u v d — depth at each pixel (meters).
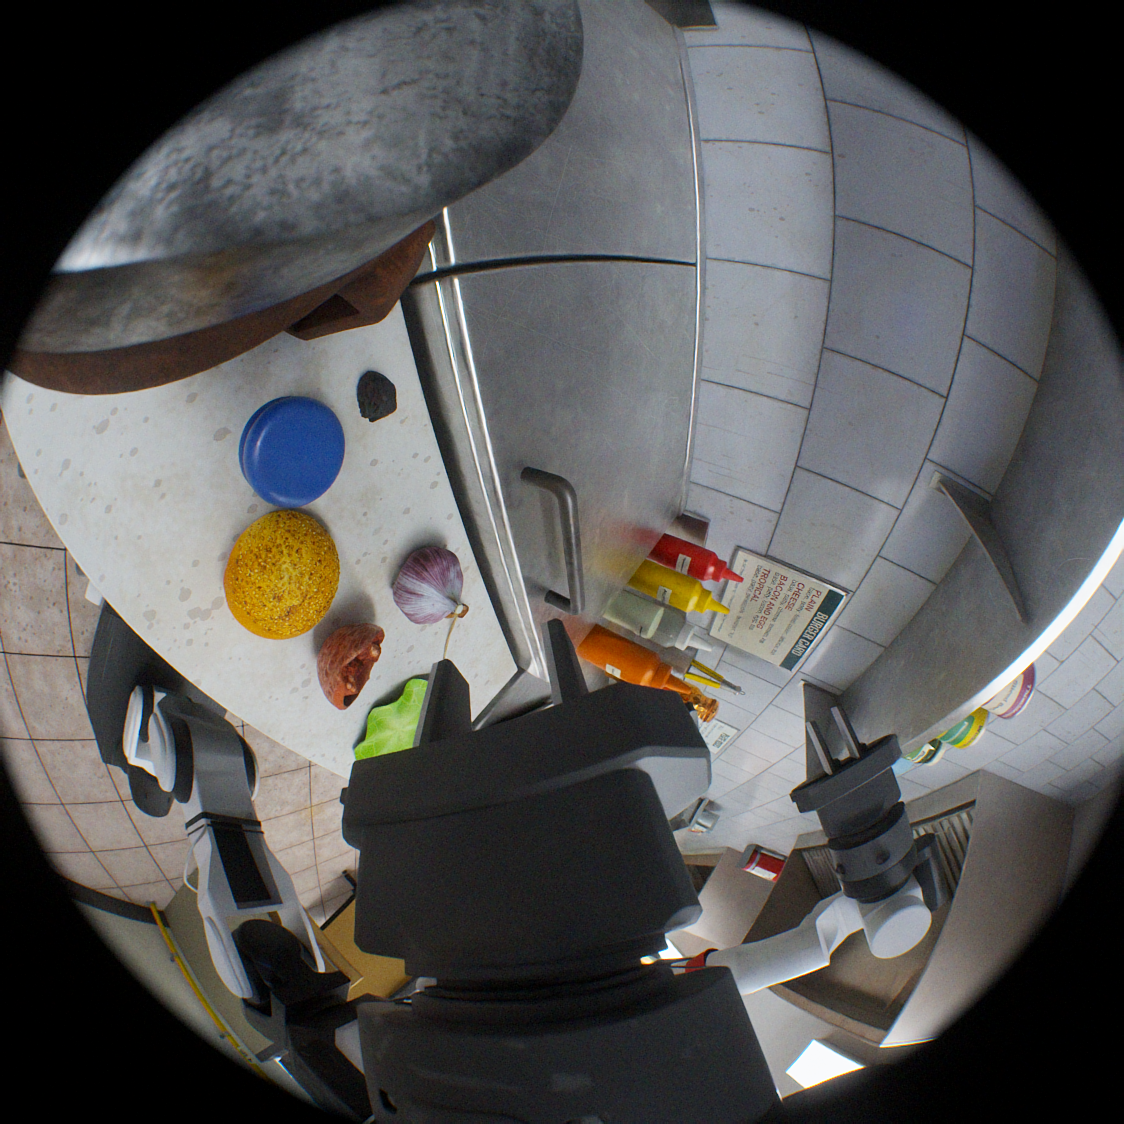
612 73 0.095
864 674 0.639
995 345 0.172
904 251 0.192
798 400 0.444
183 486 0.107
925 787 0.682
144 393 0.071
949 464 0.325
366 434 0.192
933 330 0.236
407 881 0.061
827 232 0.246
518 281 0.180
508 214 0.145
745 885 2.228
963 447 0.294
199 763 0.297
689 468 0.620
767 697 0.931
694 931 1.996
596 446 0.336
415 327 0.185
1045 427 0.143
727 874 2.347
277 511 0.152
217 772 0.321
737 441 0.556
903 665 0.470
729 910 2.082
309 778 1.183
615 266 0.241
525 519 0.290
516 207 0.145
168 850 0.499
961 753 0.528
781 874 1.355
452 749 0.092
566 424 0.284
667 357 0.389
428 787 0.082
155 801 0.343
